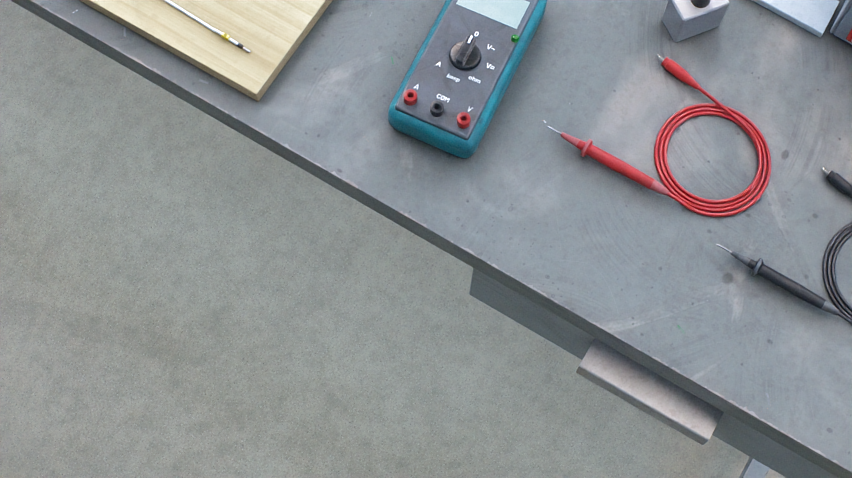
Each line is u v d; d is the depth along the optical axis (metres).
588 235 1.141
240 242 2.029
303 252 2.025
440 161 1.162
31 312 1.982
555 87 1.190
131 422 1.926
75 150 2.078
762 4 1.223
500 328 1.989
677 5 1.171
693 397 1.161
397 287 2.008
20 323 1.975
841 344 1.110
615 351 1.174
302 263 2.019
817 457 1.087
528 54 1.201
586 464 1.918
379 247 2.031
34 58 2.135
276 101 1.180
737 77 1.198
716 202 1.150
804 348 1.108
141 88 2.119
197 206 2.048
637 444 1.930
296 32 1.185
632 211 1.149
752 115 1.185
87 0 1.198
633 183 1.159
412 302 2.001
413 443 1.925
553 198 1.152
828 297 1.125
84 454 1.907
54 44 2.145
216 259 2.018
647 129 1.177
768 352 1.106
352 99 1.182
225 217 2.043
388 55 1.198
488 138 1.171
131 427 1.923
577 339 1.219
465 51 1.135
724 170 1.165
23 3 1.235
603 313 1.116
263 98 1.180
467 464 1.915
